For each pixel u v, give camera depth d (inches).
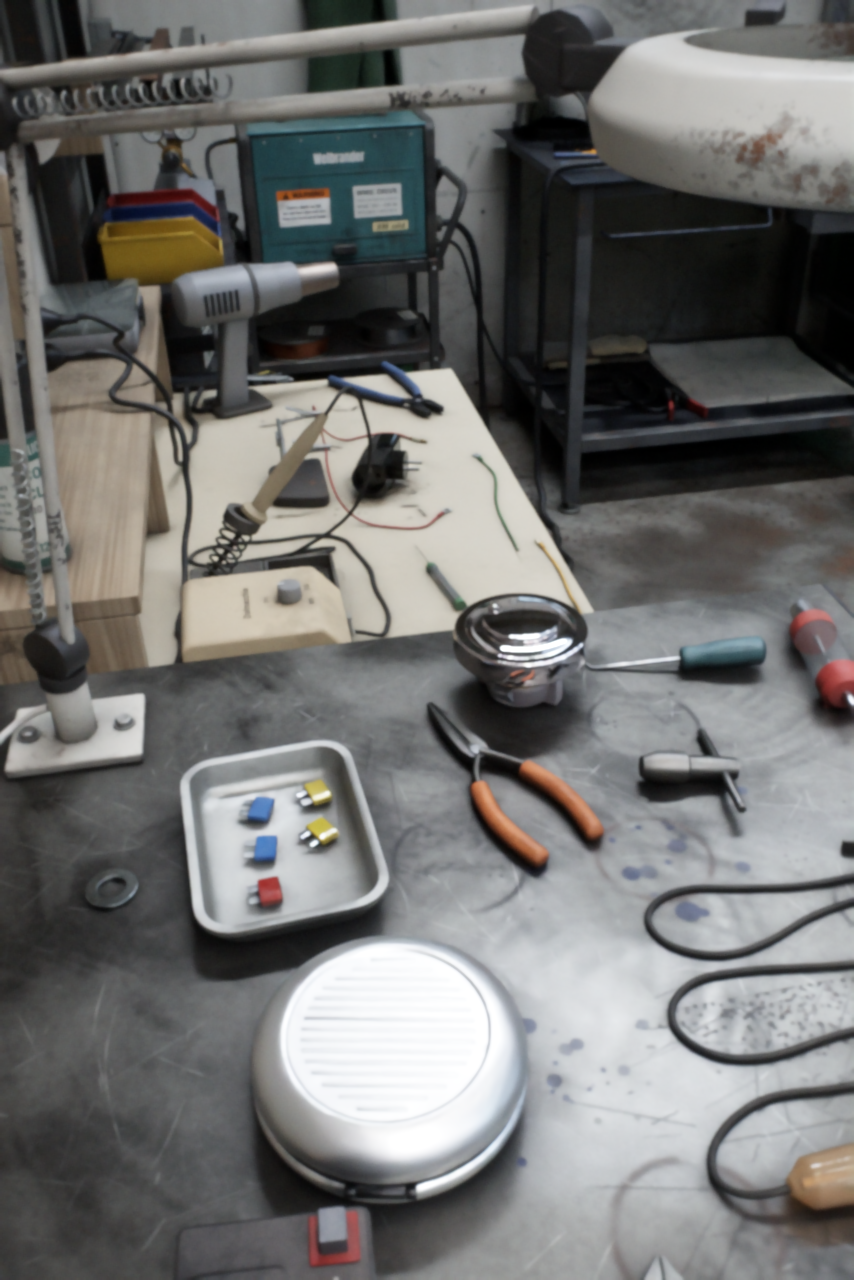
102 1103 20.67
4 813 27.48
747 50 15.40
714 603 34.83
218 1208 18.93
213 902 24.62
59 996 22.77
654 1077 20.85
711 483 121.85
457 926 24.09
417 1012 20.18
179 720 30.48
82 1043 21.80
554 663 28.71
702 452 128.72
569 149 109.62
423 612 45.13
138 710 30.39
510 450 130.49
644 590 103.35
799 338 136.79
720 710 30.25
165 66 18.06
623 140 12.91
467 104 16.15
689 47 13.16
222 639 37.43
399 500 53.67
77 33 81.35
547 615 29.82
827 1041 21.34
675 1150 19.61
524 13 15.08
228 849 26.18
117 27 110.68
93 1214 18.88
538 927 24.01
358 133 104.71
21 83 19.58
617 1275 17.82
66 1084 21.03
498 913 24.37
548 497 119.96
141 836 26.68
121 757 28.80
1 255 22.22
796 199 11.61
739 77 11.70
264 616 38.54
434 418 62.12
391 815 27.09
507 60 119.04
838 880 24.72
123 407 47.00
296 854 25.99
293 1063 19.34
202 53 17.63
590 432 113.98
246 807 27.39
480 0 115.37
